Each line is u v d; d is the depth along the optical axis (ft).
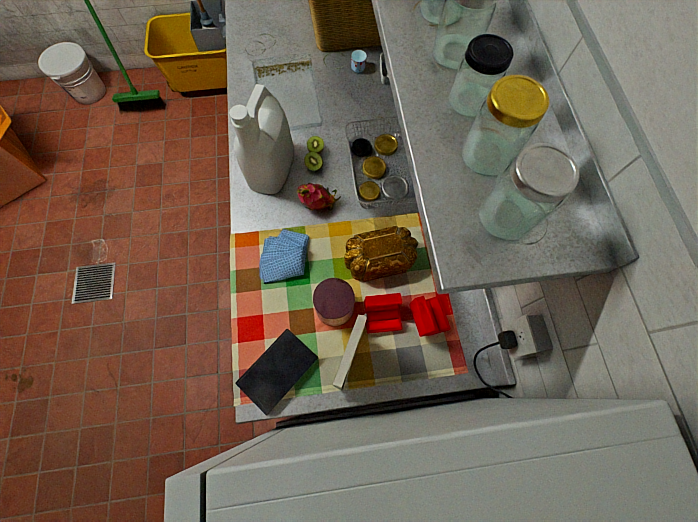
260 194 3.630
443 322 3.129
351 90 4.105
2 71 7.689
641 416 1.344
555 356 2.241
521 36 2.151
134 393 5.730
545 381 2.387
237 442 5.511
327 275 3.340
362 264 3.095
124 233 6.676
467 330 3.182
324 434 1.942
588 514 1.236
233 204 3.588
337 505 1.237
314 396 2.982
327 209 3.579
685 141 1.306
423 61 2.075
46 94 7.777
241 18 4.482
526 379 2.632
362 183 3.686
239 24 4.446
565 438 1.316
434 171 1.820
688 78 1.269
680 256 1.366
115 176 7.093
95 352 5.940
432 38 2.138
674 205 1.358
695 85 1.249
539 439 1.314
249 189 3.648
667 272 1.427
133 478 5.328
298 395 2.981
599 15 1.612
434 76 2.037
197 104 7.725
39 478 5.315
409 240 3.174
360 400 2.975
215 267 6.471
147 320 6.130
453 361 3.087
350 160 3.550
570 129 1.846
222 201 6.934
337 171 3.732
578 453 1.301
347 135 3.651
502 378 2.881
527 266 1.650
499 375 2.929
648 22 1.389
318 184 3.425
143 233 6.681
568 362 2.120
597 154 1.708
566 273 1.645
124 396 5.713
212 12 6.915
